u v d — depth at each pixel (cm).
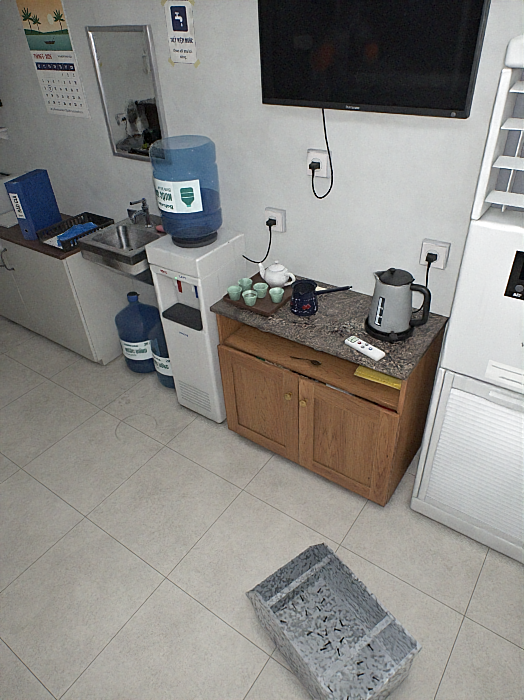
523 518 176.0
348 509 210.7
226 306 198.8
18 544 204.8
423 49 139.1
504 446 164.8
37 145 284.1
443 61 137.7
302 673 152.2
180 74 200.1
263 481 225.1
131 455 242.0
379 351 166.2
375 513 208.5
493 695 153.2
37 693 159.9
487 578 183.4
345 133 172.1
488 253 134.1
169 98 209.8
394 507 210.4
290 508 212.6
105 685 160.8
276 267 203.3
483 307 143.0
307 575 165.2
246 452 239.9
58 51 233.6
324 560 169.3
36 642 172.8
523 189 131.8
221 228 224.6
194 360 236.9
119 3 199.7
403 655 154.6
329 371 190.7
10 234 279.8
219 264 211.3
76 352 303.1
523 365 145.0
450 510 194.9
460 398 165.1
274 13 158.4
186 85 201.2
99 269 275.3
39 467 238.7
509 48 108.6
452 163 156.4
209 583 187.1
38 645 171.9
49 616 179.9
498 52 134.7
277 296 194.7
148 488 225.1
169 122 216.7
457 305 147.5
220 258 210.5
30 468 238.4
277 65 166.9
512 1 127.4
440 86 141.3
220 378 240.5
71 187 285.8
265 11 159.8
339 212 189.8
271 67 168.5
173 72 201.6
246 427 232.2
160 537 204.2
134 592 185.7
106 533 207.0
